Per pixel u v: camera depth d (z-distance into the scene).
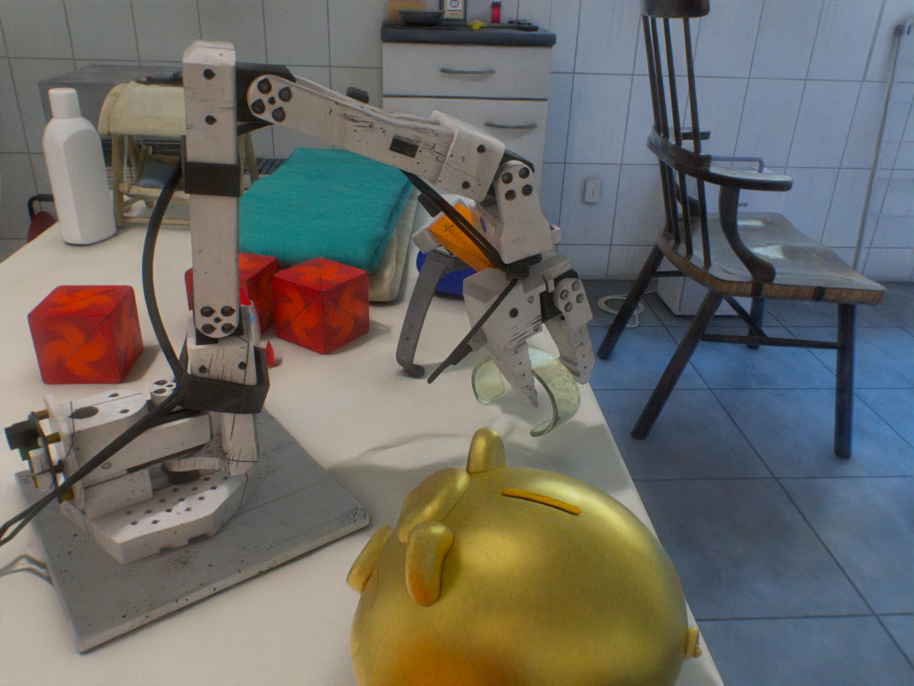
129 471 0.417
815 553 1.523
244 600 0.395
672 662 0.283
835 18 2.490
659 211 2.747
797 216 2.791
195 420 0.426
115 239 0.895
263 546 0.420
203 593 0.393
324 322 0.634
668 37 1.597
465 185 0.403
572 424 0.561
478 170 0.396
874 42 2.533
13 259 0.825
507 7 2.408
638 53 2.497
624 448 1.838
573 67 2.504
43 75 2.405
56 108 0.814
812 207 2.780
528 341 0.685
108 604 0.378
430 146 0.387
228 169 0.358
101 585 0.390
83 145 0.835
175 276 0.797
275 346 0.659
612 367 2.217
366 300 0.674
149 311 0.396
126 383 0.593
